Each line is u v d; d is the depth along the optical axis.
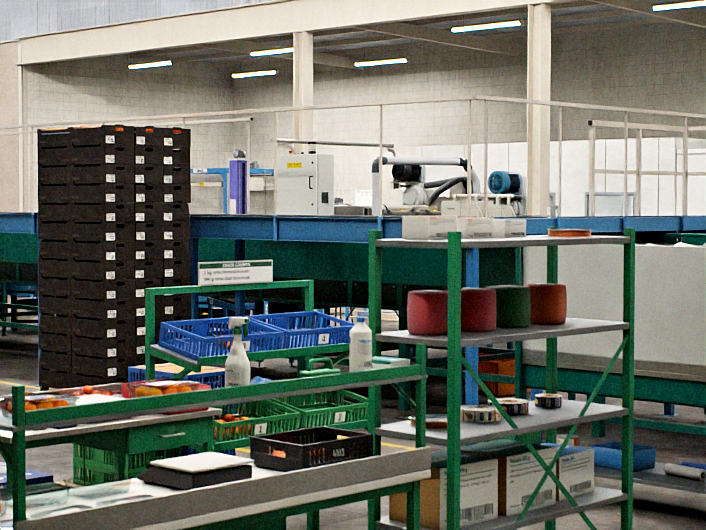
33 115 32.035
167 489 5.275
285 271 13.722
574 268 9.064
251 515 5.053
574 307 9.073
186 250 12.459
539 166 21.806
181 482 5.221
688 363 8.511
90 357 12.369
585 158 23.710
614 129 28.321
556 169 24.126
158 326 12.256
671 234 12.670
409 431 5.995
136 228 12.076
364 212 13.003
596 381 8.993
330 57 32.262
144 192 12.111
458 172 25.622
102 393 7.926
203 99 35.532
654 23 26.669
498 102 30.325
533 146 22.022
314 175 13.073
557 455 6.301
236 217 12.658
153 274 12.212
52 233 12.388
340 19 24.835
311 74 25.507
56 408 4.432
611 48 28.318
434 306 5.984
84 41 30.094
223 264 8.638
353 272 13.089
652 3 24.022
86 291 12.051
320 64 34.020
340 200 13.658
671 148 22.570
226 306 17.661
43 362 12.526
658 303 8.643
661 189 22.717
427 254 12.457
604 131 28.486
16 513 4.349
